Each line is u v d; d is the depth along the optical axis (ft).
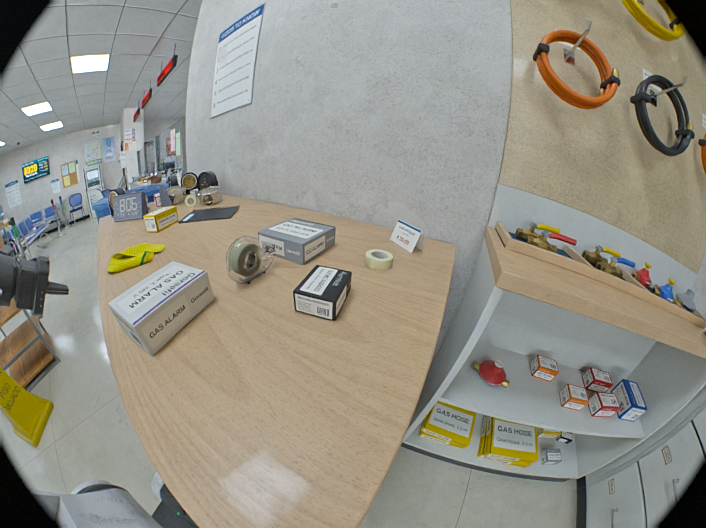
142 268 1.030
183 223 1.881
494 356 1.897
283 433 0.447
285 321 0.857
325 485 0.333
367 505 0.293
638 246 0.901
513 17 0.766
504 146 1.397
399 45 1.402
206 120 3.072
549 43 0.679
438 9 1.055
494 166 1.523
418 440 2.031
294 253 1.292
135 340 0.535
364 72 1.672
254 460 0.358
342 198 2.367
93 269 4.463
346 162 2.174
